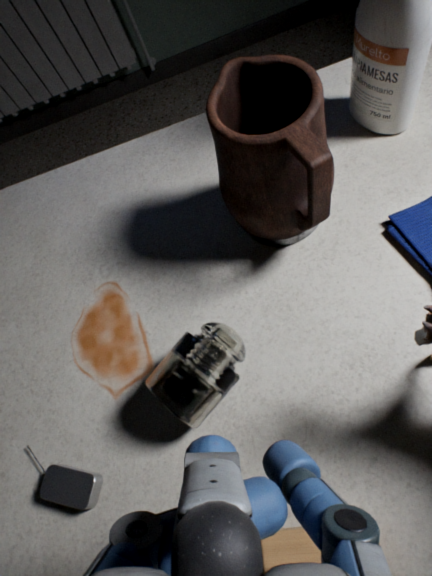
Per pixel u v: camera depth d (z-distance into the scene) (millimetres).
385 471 339
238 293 456
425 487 327
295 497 170
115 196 585
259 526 157
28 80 1537
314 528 154
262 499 162
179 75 1741
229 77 366
